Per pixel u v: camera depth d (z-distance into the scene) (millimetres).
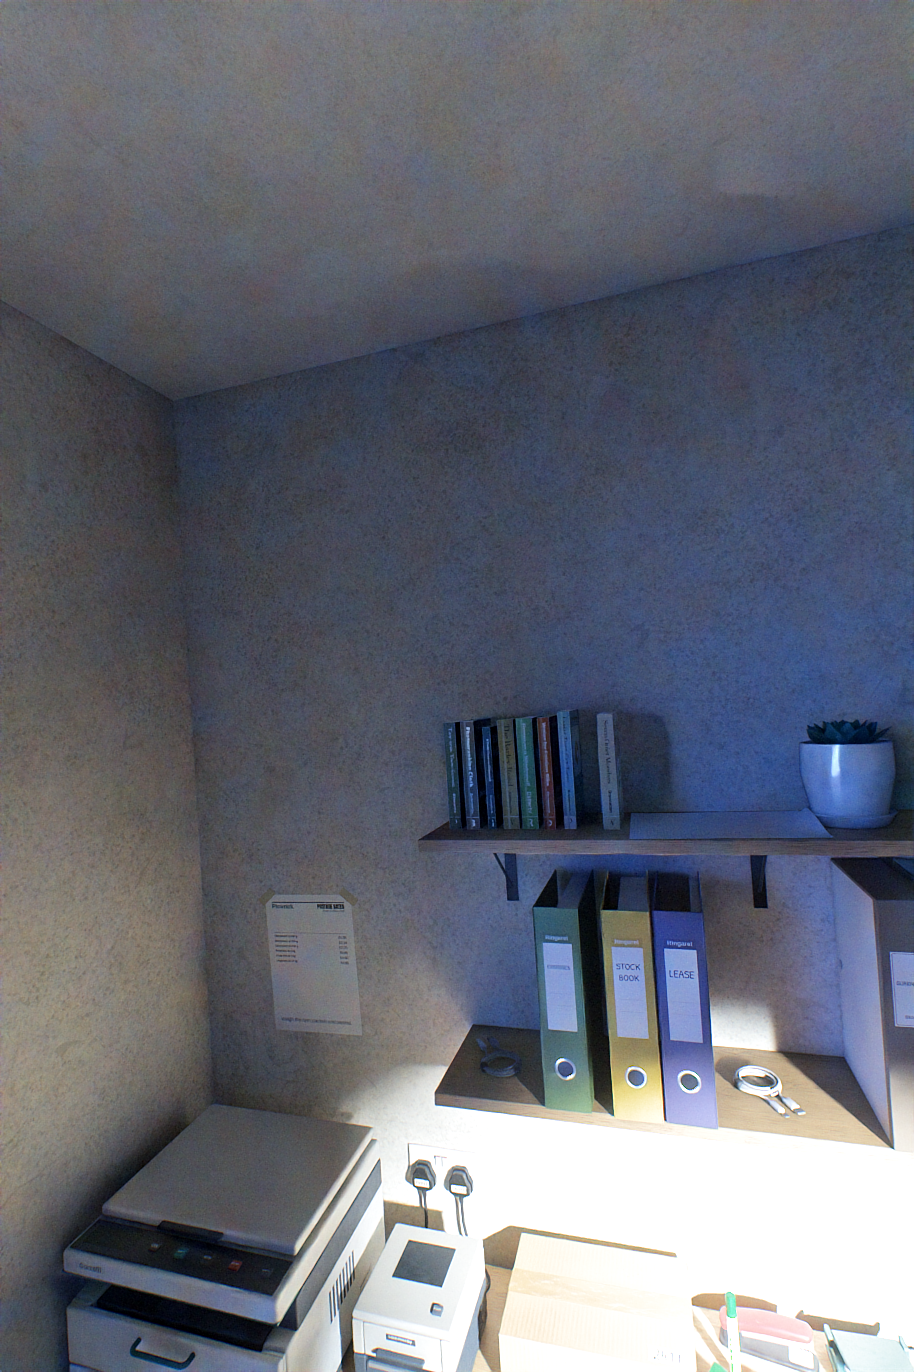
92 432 1319
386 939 1396
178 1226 1091
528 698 1302
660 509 1226
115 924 1293
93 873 1252
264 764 1483
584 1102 1031
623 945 1008
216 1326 1027
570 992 1036
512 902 1314
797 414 1156
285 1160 1231
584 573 1268
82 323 1230
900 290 1109
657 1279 1152
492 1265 1331
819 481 1147
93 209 960
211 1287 997
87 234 1008
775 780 1170
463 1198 1327
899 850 906
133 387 1433
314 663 1444
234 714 1506
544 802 1133
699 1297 1213
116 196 939
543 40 755
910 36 778
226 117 826
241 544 1498
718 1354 1107
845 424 1134
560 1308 1110
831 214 1069
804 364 1153
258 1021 1491
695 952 980
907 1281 1114
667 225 1070
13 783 1112
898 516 1111
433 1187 1359
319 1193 1142
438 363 1354
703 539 1204
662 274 1196
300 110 823
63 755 1207
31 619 1164
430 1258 1163
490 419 1322
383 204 986
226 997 1517
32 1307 1083
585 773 1270
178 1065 1428
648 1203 1239
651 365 1229
